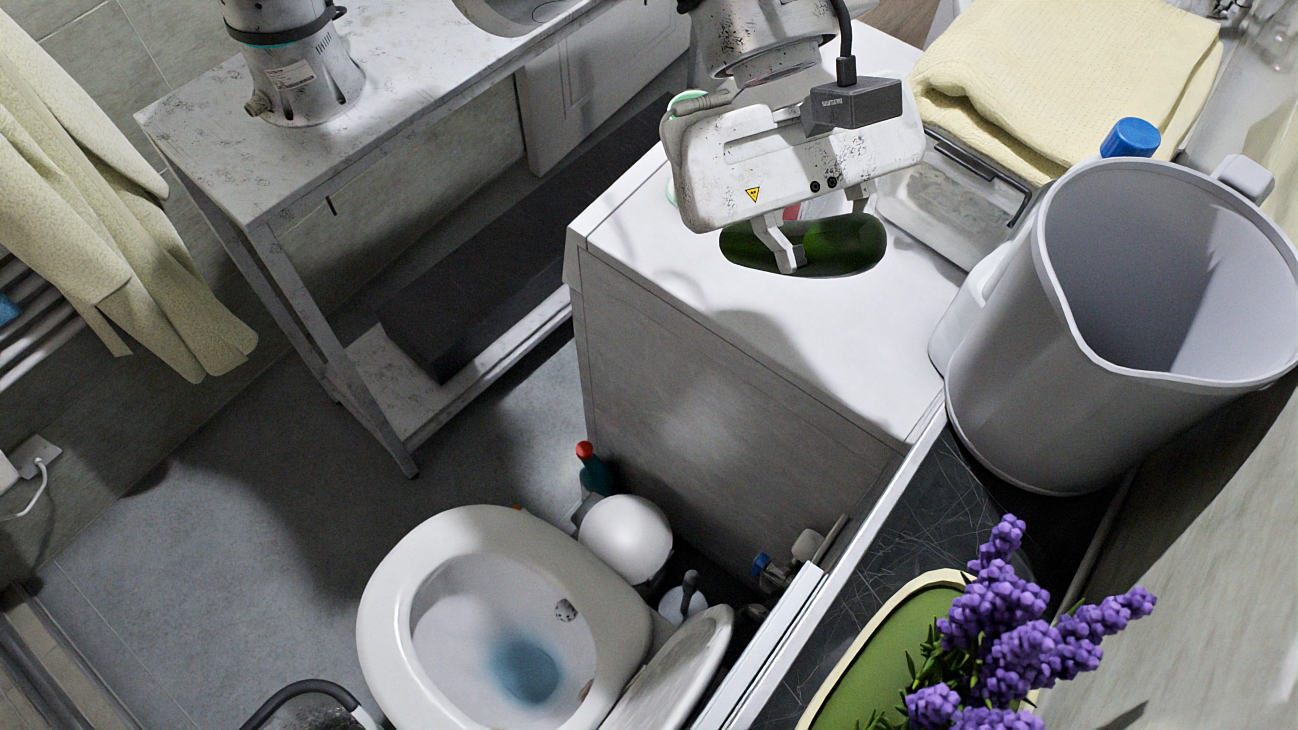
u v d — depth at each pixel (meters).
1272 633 0.223
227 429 1.773
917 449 0.438
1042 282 0.328
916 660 0.318
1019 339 0.357
